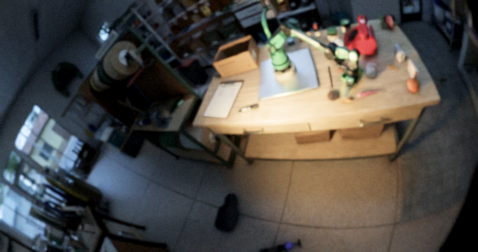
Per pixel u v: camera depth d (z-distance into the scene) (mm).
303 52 945
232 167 1738
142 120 1675
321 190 1053
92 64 5053
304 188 1158
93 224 1066
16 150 2593
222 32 2705
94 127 4858
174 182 2073
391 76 479
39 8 1666
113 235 1065
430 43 679
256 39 2803
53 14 2346
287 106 806
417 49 857
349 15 1638
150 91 1739
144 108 1947
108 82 1286
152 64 1340
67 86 4303
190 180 1950
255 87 1040
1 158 2047
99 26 4337
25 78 2897
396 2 966
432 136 479
